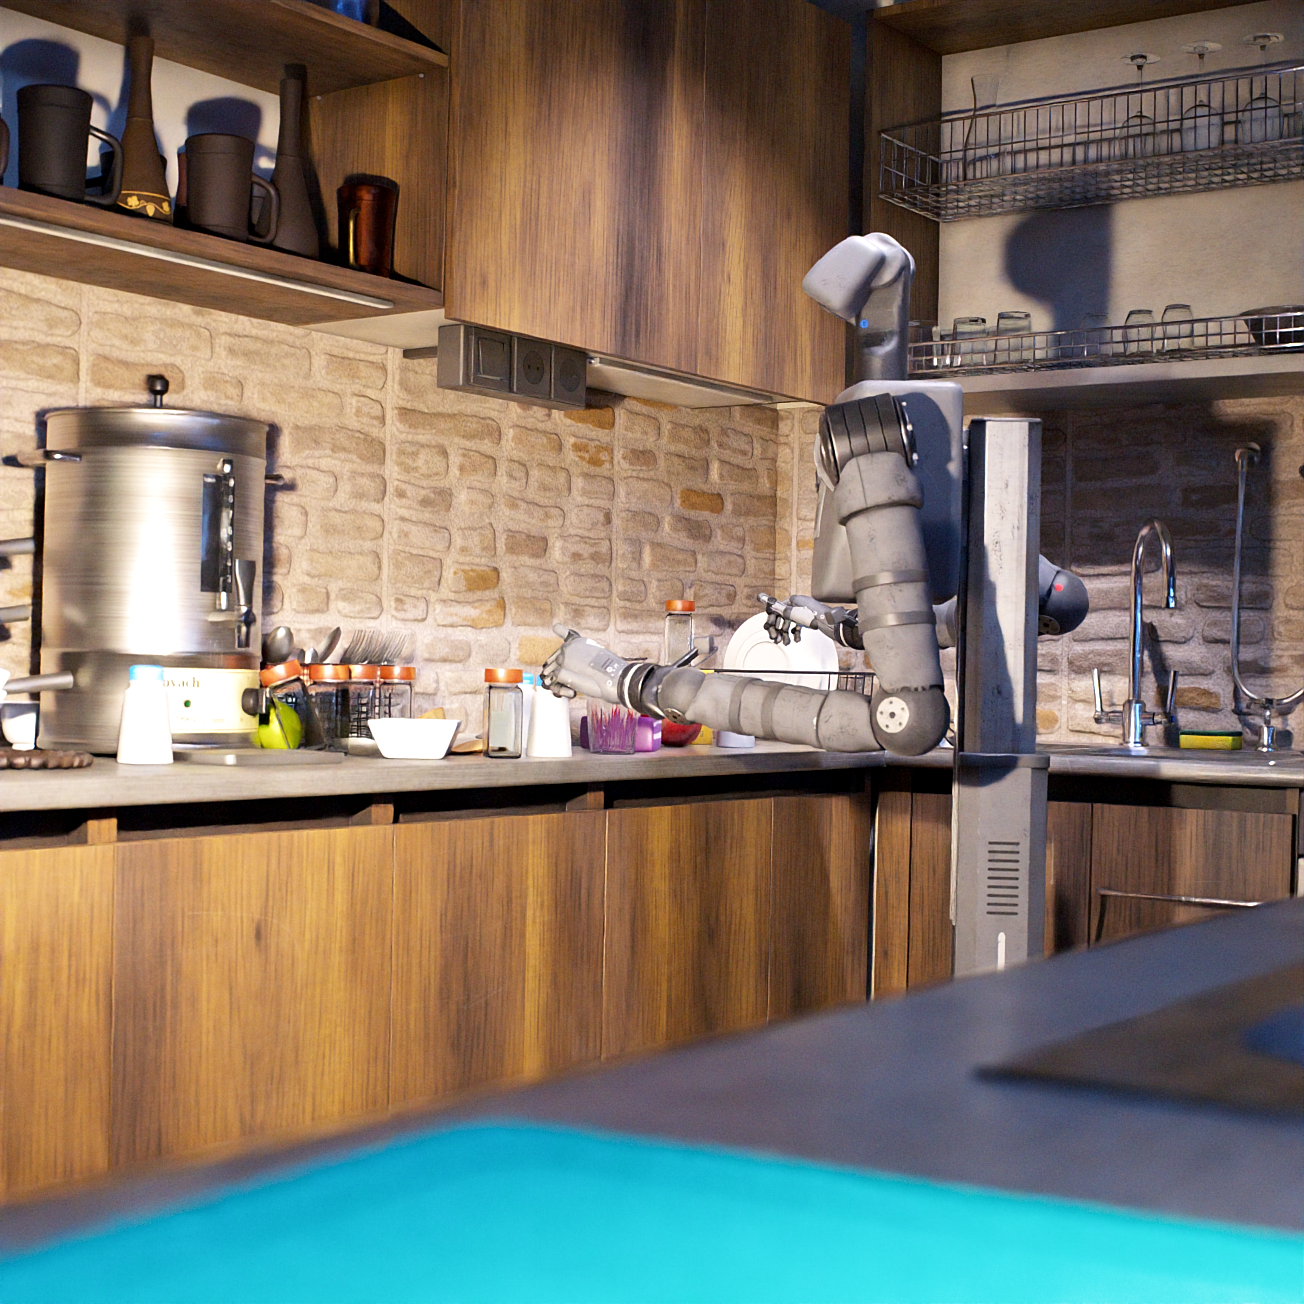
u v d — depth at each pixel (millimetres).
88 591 2346
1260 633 3515
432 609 3277
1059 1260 296
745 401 3727
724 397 3679
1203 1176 389
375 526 3158
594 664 2562
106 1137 2010
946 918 3196
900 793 3249
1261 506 3523
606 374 3424
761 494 4071
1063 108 3454
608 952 2687
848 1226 313
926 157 3834
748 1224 313
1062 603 2826
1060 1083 470
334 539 3093
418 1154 354
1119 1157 404
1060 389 3474
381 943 2333
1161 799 3046
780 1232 309
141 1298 268
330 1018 2266
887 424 2344
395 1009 2353
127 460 2339
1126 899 3019
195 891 2103
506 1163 349
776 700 2411
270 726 2521
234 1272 281
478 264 2833
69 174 2333
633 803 2820
